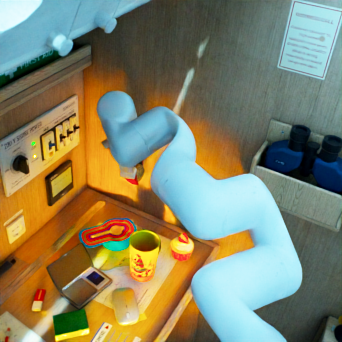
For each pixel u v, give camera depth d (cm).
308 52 96.7
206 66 109.8
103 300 119.2
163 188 72.8
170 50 112.2
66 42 49.3
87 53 122.2
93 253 131.6
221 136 118.2
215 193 66.7
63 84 122.7
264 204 68.9
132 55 118.3
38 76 108.0
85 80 130.3
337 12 90.1
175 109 120.7
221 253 140.4
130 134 85.3
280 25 96.6
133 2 64.6
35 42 47.8
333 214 102.5
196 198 66.7
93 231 131.7
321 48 95.0
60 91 122.6
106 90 128.6
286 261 67.0
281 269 66.3
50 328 111.5
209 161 124.2
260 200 68.7
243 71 106.0
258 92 106.9
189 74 113.2
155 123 86.0
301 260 126.8
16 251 129.6
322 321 133.7
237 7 99.0
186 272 129.0
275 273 65.7
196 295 63.5
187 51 110.2
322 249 121.5
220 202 66.0
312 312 135.1
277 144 105.6
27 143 116.3
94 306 117.5
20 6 43.8
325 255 122.0
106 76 126.0
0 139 108.4
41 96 116.3
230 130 115.9
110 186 148.8
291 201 106.1
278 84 103.6
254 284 64.0
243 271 64.3
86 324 110.5
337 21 90.9
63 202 144.1
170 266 130.2
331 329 127.9
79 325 110.1
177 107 120.0
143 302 119.8
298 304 136.1
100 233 131.2
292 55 98.6
